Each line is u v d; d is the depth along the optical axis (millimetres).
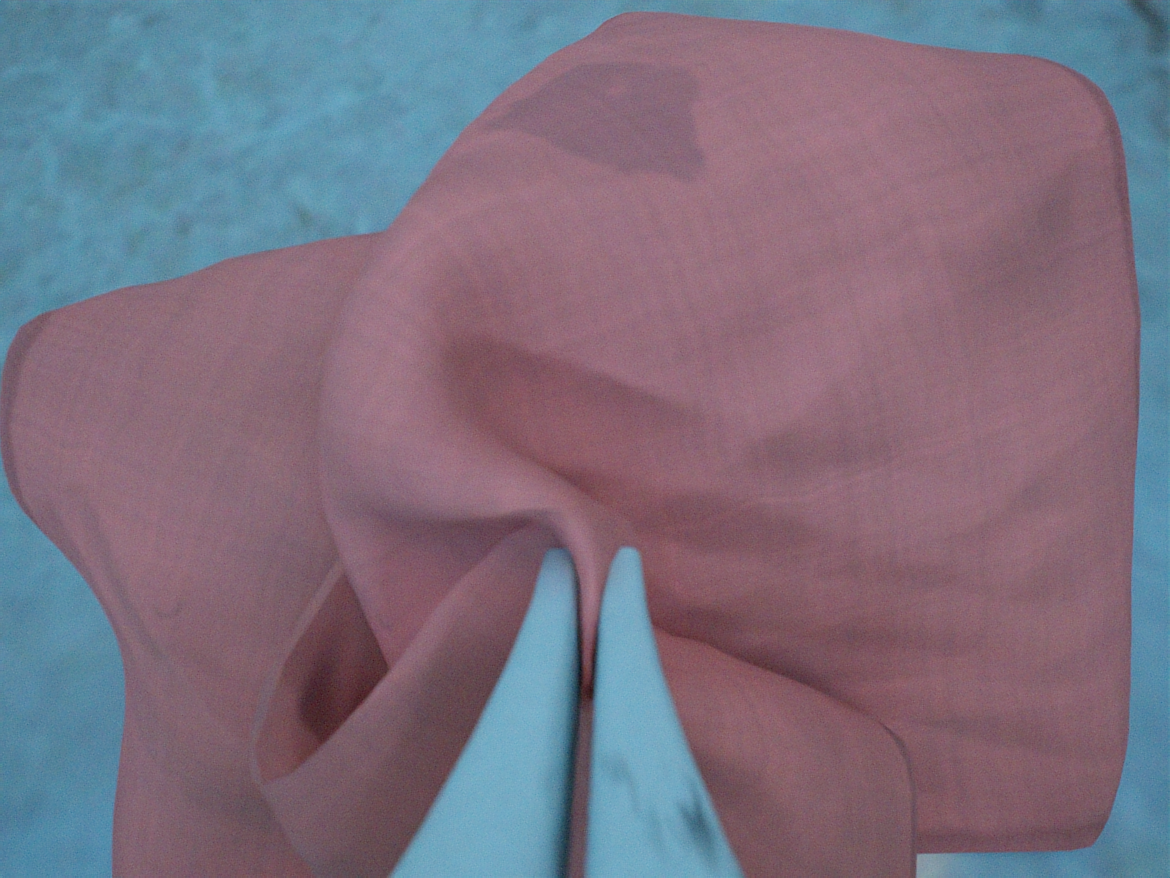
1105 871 139
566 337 104
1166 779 143
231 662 112
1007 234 117
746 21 131
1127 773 144
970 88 121
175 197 221
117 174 227
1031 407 120
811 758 105
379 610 104
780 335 110
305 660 100
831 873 108
